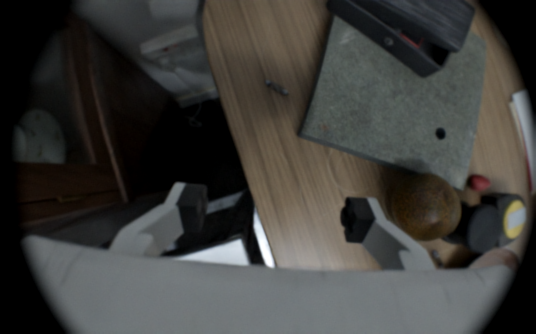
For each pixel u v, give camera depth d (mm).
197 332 53
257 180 280
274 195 281
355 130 257
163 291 60
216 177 1009
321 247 284
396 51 249
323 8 286
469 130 268
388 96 260
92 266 63
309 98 283
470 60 269
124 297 57
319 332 56
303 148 284
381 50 261
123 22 428
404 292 66
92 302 55
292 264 282
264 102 281
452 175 265
